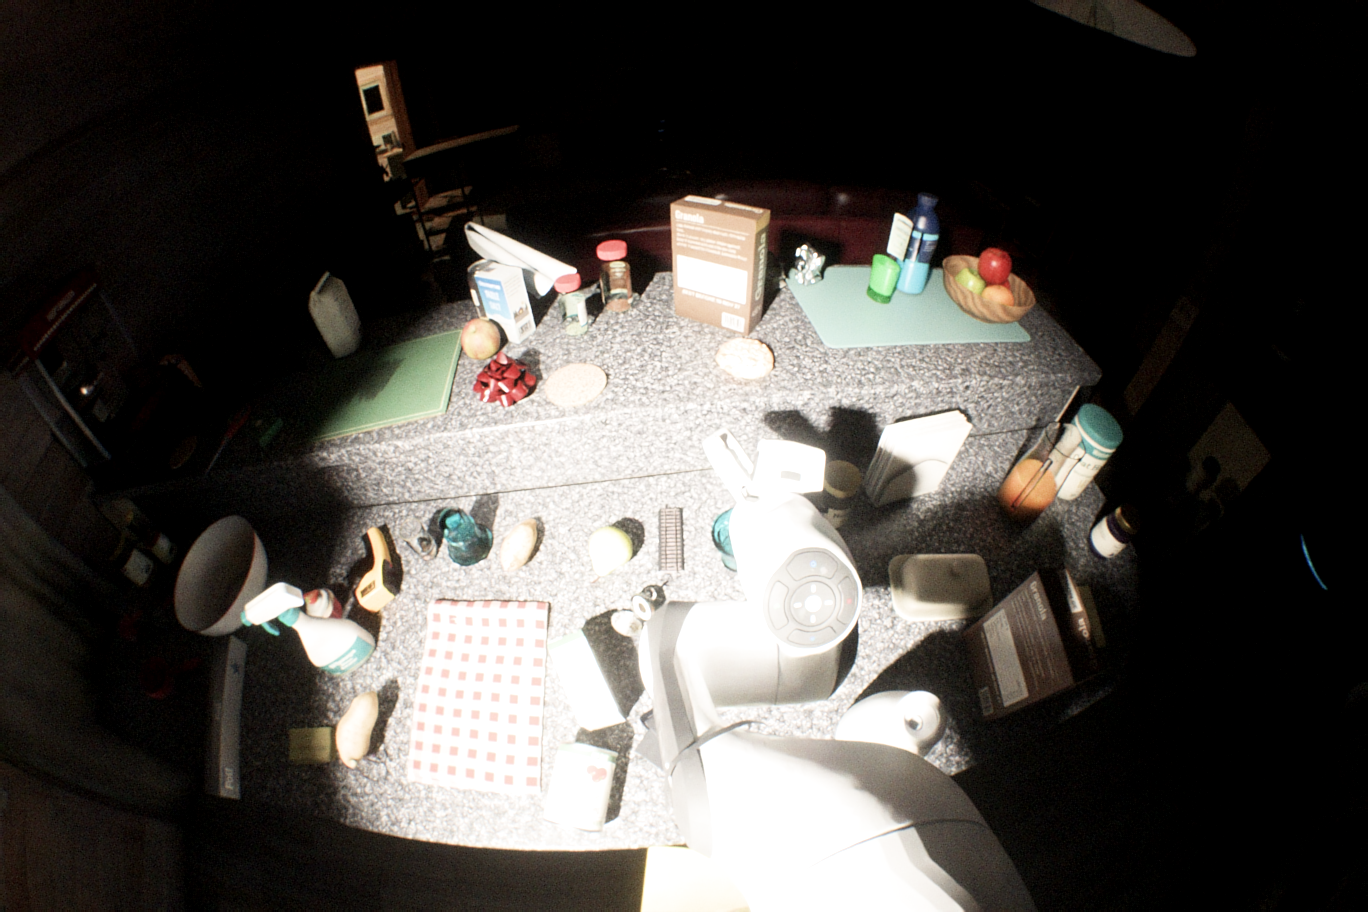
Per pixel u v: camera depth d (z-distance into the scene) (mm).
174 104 905
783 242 1971
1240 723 877
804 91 5727
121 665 492
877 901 95
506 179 5429
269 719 521
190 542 744
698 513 810
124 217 848
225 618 544
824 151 4252
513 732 560
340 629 565
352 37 2203
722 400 707
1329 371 946
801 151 4119
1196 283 1002
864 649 637
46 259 468
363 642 602
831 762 174
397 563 743
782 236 1946
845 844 125
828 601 294
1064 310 3086
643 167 5303
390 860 966
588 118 5732
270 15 1100
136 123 717
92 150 526
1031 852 902
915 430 711
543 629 665
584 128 4466
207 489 711
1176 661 1205
